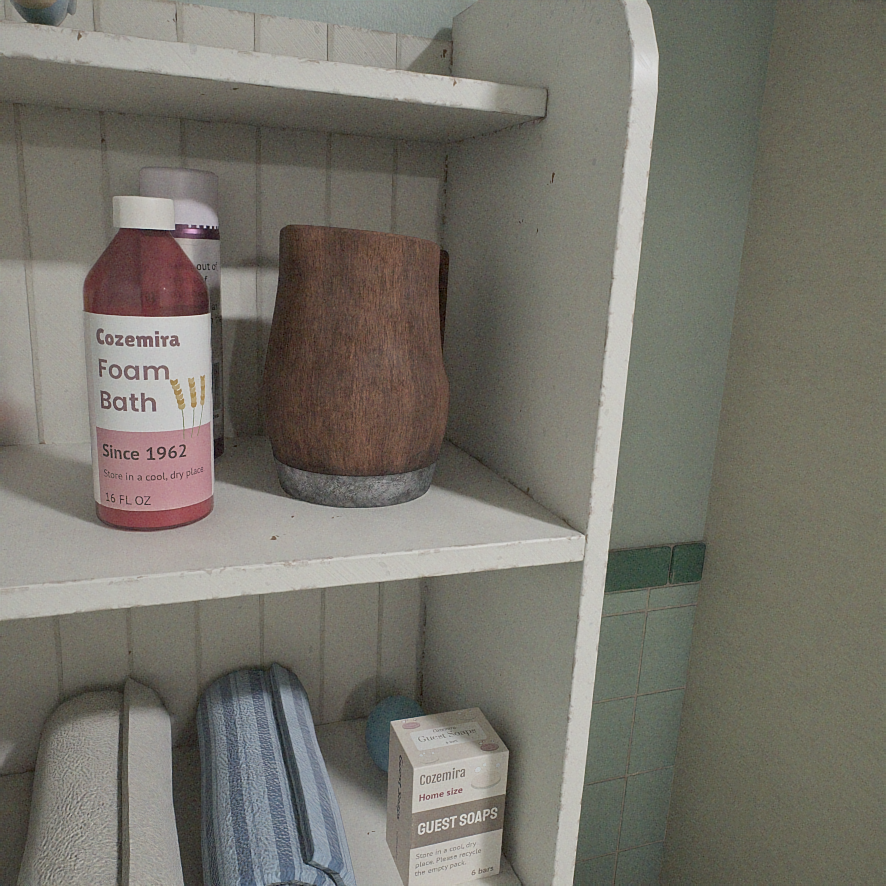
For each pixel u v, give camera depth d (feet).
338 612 2.525
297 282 1.618
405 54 2.174
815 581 2.530
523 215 1.842
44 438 2.101
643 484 2.884
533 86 1.770
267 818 1.799
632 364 2.741
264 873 1.644
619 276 1.504
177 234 1.837
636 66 1.417
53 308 2.033
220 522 1.596
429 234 2.322
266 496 1.768
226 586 1.390
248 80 1.501
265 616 2.443
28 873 1.658
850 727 2.423
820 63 2.431
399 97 1.603
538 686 1.865
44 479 1.808
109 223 2.026
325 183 2.186
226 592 1.393
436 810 1.897
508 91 1.676
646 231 2.631
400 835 1.971
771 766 2.746
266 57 1.501
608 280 1.513
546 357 1.762
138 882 1.578
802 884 2.632
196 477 1.549
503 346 1.974
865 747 2.374
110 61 1.417
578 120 1.594
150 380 1.448
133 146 2.004
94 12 1.903
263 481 1.874
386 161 2.228
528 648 1.907
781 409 2.637
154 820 1.782
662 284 2.703
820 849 2.554
